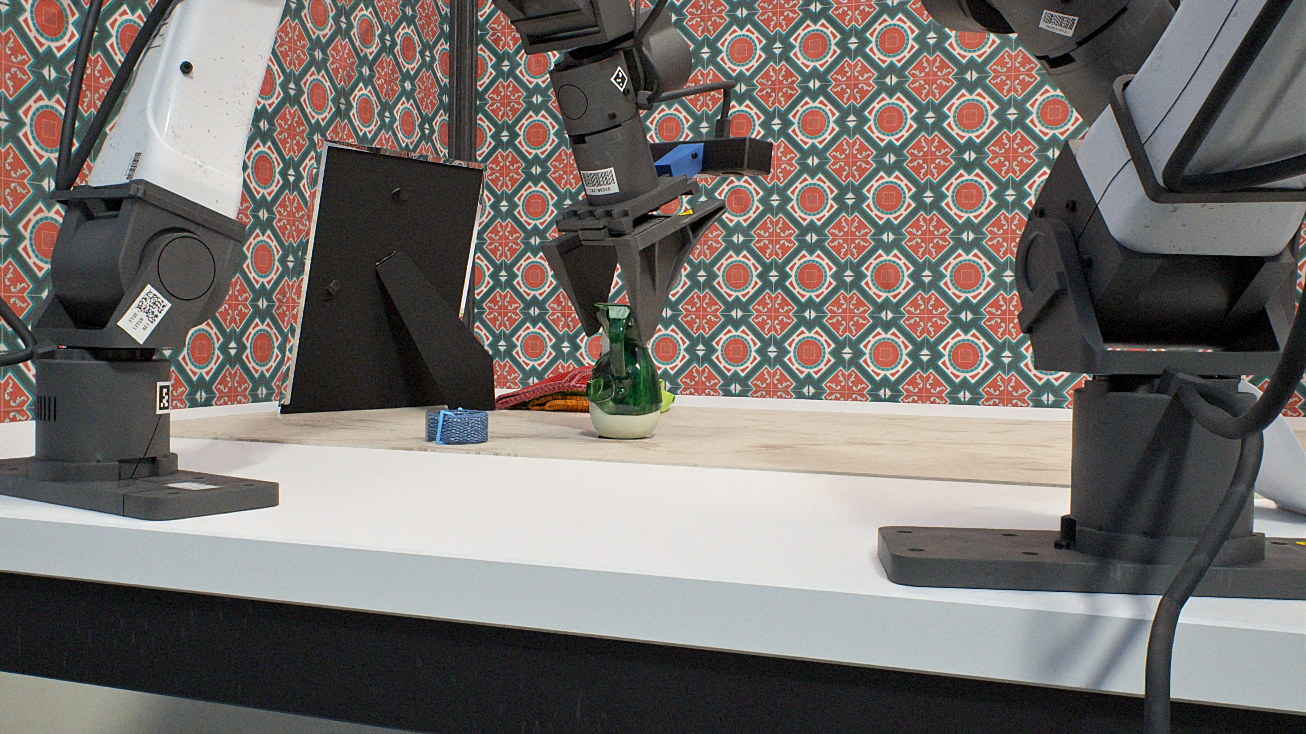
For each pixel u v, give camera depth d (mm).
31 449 840
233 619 533
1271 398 303
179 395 1241
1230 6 383
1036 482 724
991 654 413
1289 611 404
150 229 613
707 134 1620
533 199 1709
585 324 981
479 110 1736
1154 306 449
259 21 670
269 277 1368
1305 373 1383
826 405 1463
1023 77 1482
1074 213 457
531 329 1713
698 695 460
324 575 504
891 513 607
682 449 887
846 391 1562
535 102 1705
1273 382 300
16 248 1054
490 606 478
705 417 1206
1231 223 421
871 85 1545
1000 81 1491
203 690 539
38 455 610
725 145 970
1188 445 427
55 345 617
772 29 1588
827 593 432
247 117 666
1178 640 393
